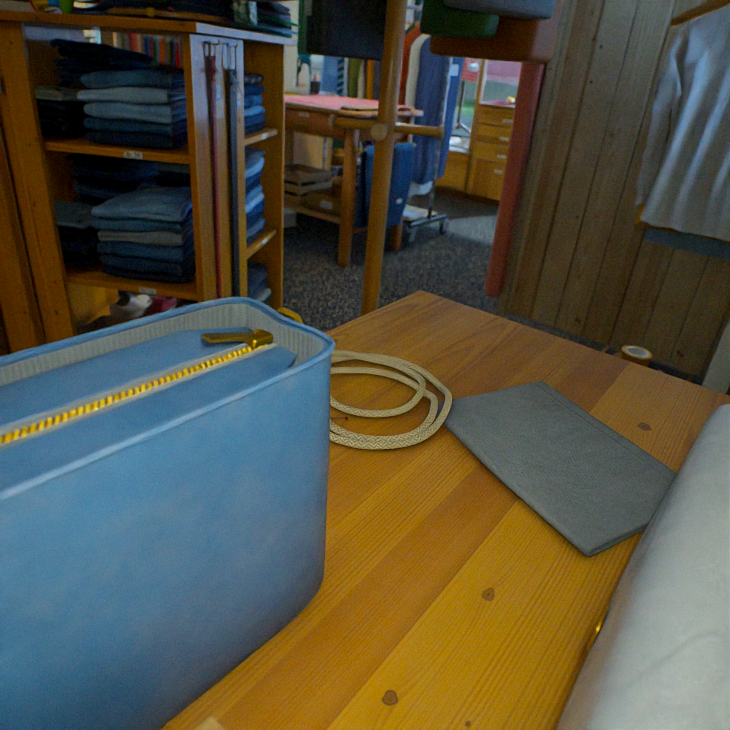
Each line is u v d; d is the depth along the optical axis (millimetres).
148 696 246
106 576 204
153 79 1361
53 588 188
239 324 309
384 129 1263
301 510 286
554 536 403
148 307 2255
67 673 206
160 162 1911
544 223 2478
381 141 1389
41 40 1798
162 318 279
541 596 356
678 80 1617
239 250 1747
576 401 575
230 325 307
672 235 1985
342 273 3385
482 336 696
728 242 1783
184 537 227
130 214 1517
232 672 296
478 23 1297
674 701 144
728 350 1589
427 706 288
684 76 1603
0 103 1382
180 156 1395
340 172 6338
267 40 1651
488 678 304
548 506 417
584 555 389
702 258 2141
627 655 166
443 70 3628
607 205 2290
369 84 3754
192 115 1325
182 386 239
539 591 359
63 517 182
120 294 2852
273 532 273
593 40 2116
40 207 1500
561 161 2343
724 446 255
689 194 1714
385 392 561
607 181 2259
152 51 7444
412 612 338
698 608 172
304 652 310
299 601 318
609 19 2059
